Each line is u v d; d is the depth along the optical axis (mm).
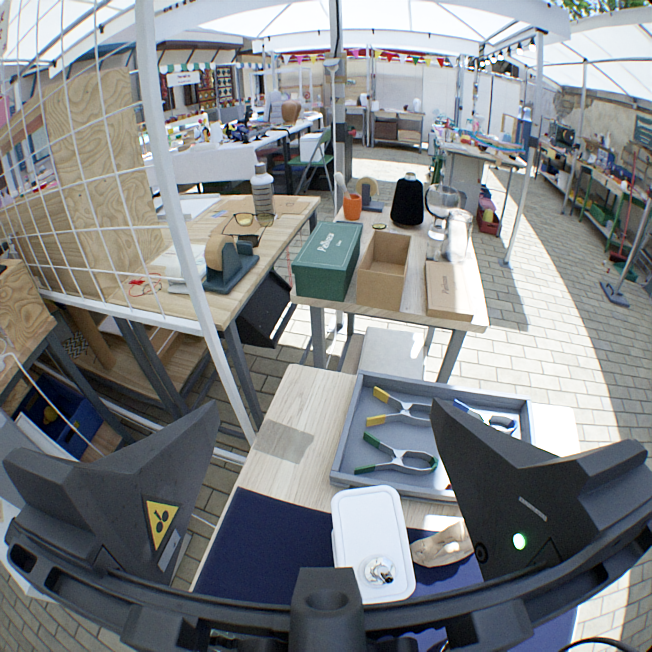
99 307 634
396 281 608
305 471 463
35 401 1028
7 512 355
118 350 1401
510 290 1947
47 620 451
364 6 2191
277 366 1544
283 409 551
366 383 555
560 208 3374
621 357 1417
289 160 2956
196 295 504
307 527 394
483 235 2554
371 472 442
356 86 4960
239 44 7298
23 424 544
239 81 8821
